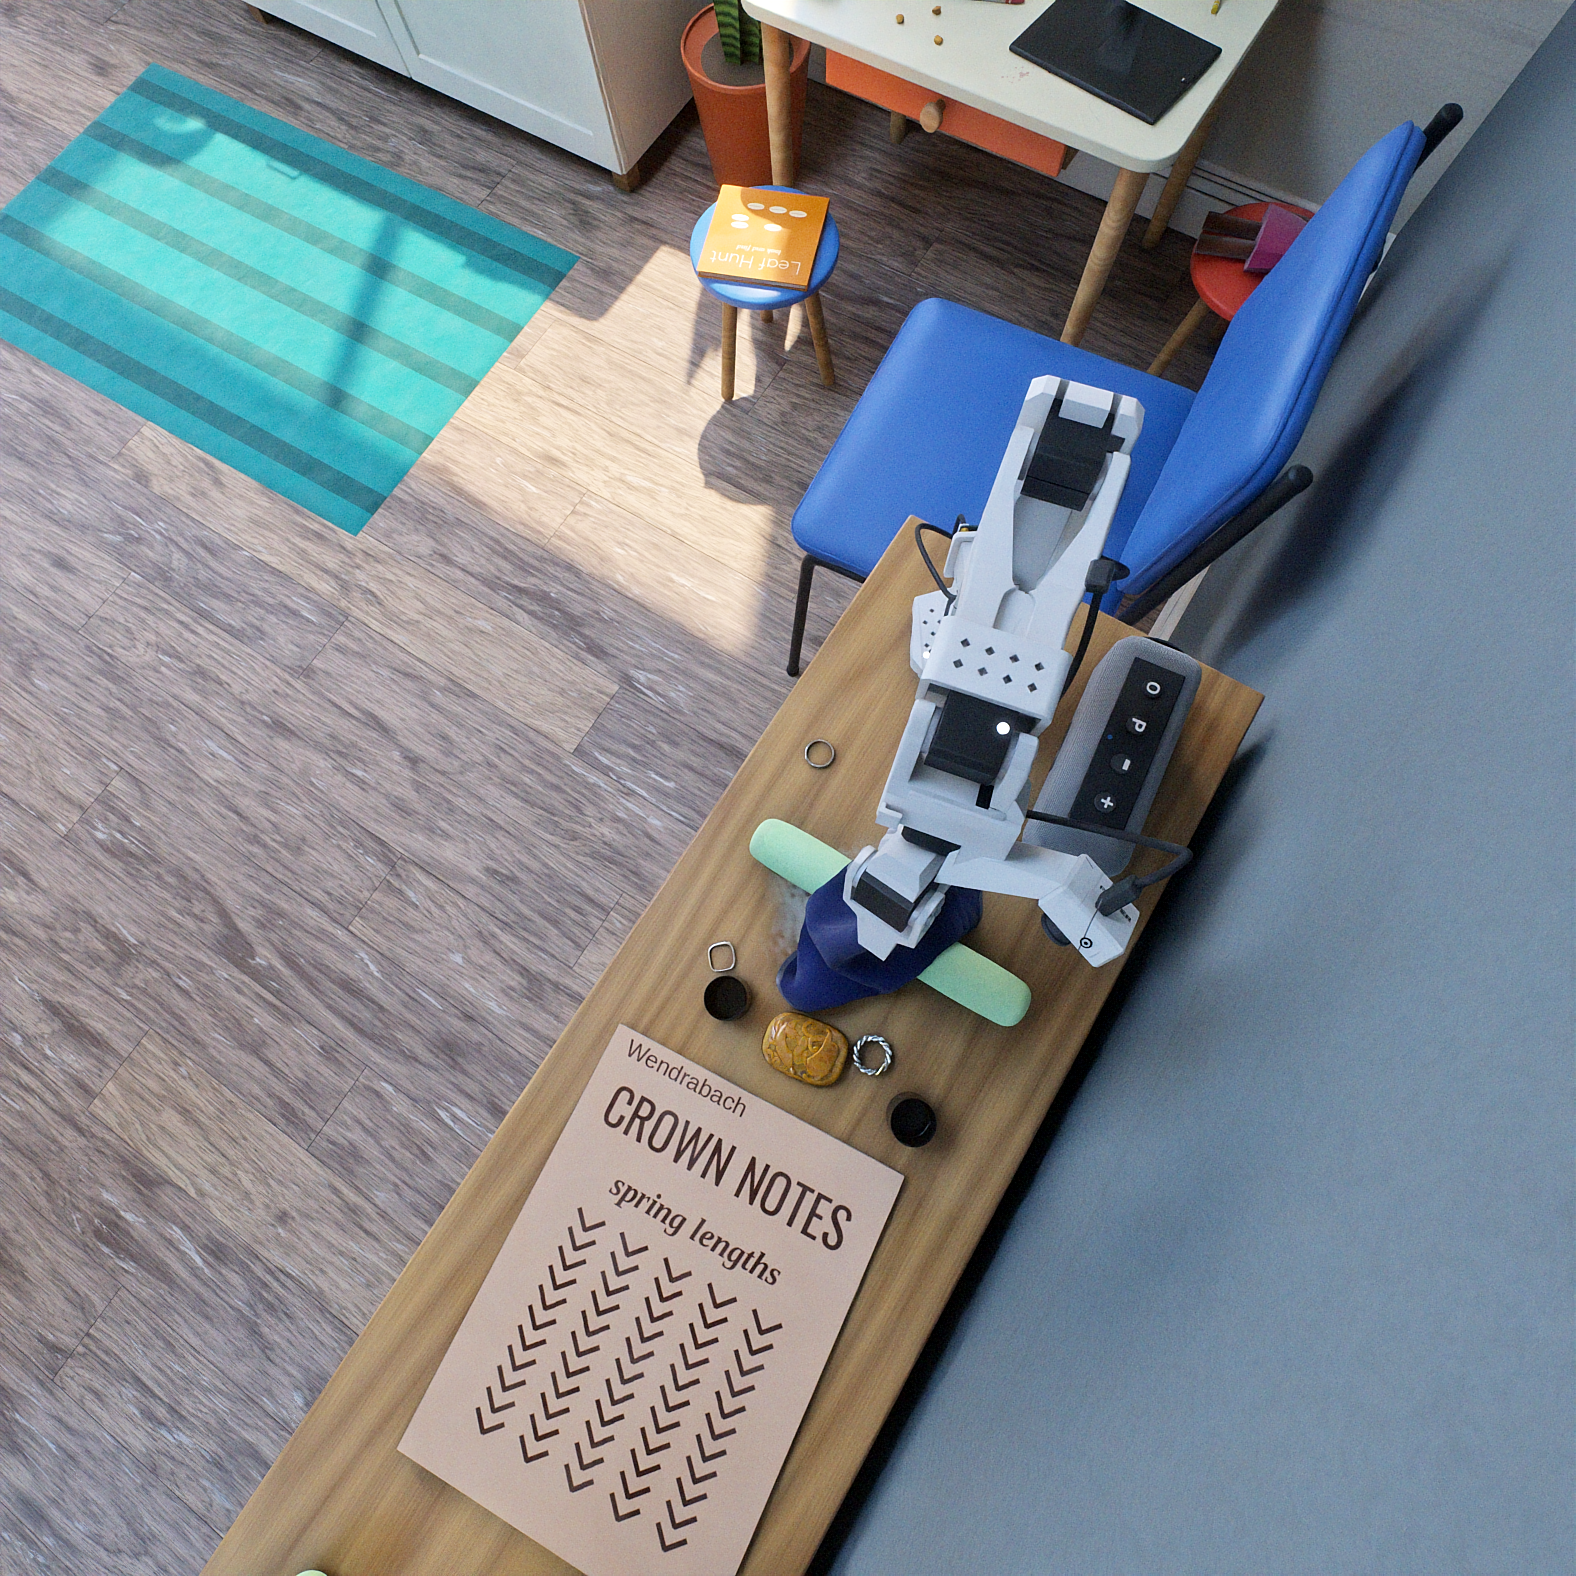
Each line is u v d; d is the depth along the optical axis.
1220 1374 0.264
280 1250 1.212
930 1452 0.430
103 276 1.720
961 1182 0.487
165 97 1.851
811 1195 0.484
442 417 1.586
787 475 1.522
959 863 0.342
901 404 1.009
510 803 1.378
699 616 1.454
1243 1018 0.380
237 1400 1.163
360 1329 1.179
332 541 1.529
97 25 1.932
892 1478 0.456
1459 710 0.356
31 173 1.815
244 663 1.471
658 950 0.531
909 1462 0.447
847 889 0.374
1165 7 1.111
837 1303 0.468
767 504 1.508
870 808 0.549
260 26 1.906
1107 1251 0.376
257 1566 0.452
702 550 1.489
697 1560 0.439
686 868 0.544
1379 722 0.422
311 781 1.405
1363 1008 0.301
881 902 0.354
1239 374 0.709
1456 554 0.450
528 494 1.537
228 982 1.320
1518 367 0.523
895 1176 0.485
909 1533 0.401
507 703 1.427
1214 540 0.665
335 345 1.644
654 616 1.458
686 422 1.563
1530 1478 0.166
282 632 1.484
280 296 1.684
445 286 1.671
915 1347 0.465
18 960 1.346
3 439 1.626
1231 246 1.235
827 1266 0.474
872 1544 0.432
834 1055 0.497
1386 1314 0.219
